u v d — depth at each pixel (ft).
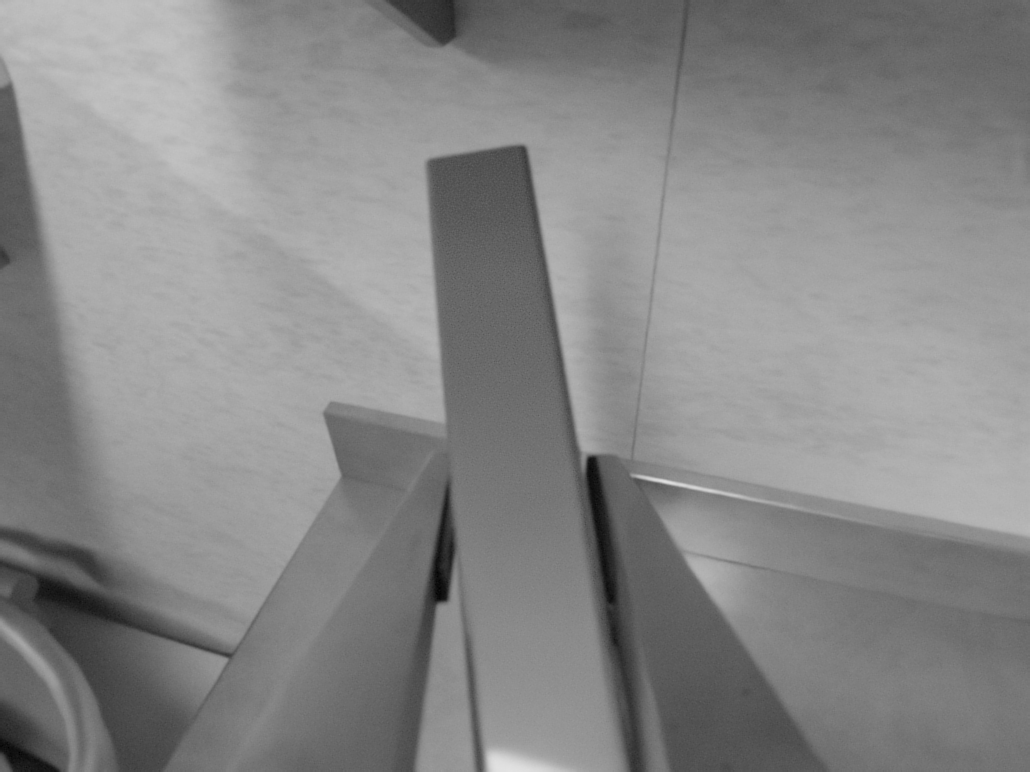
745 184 0.917
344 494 1.507
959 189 0.845
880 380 1.053
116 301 1.434
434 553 0.336
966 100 0.781
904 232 0.898
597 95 0.895
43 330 1.577
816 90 0.819
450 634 1.262
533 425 0.330
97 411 1.738
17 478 2.137
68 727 1.716
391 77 0.955
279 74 0.998
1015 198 0.833
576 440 0.328
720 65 0.831
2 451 2.044
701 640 0.279
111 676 2.462
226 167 1.132
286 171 1.105
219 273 1.296
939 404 1.051
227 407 1.567
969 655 1.212
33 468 2.057
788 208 0.921
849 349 1.033
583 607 0.291
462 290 0.367
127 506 2.038
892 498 1.199
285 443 1.595
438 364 1.292
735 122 0.869
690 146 0.905
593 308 1.114
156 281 1.359
